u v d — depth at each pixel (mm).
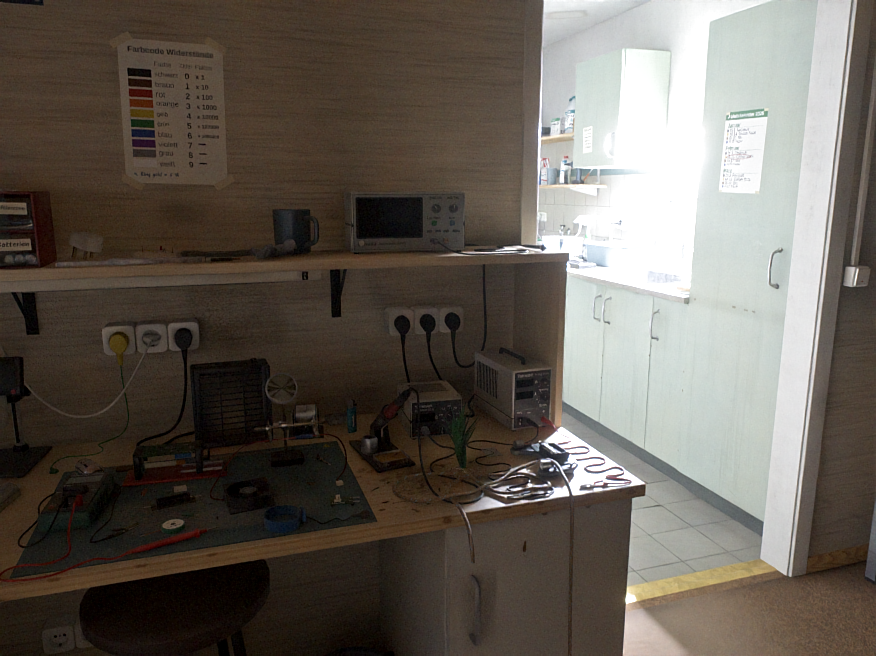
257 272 1341
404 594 1558
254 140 1536
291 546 1100
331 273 1644
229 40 1481
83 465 1303
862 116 2083
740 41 2491
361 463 1406
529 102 1715
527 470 1371
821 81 2100
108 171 1454
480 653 1280
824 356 2203
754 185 2470
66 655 1619
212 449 1481
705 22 3499
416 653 1486
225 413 1473
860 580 2332
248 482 1260
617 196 4343
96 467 1293
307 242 1472
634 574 2367
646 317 3158
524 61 1696
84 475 1254
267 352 1636
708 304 2742
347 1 1543
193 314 1565
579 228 4704
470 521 1199
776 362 2425
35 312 1456
